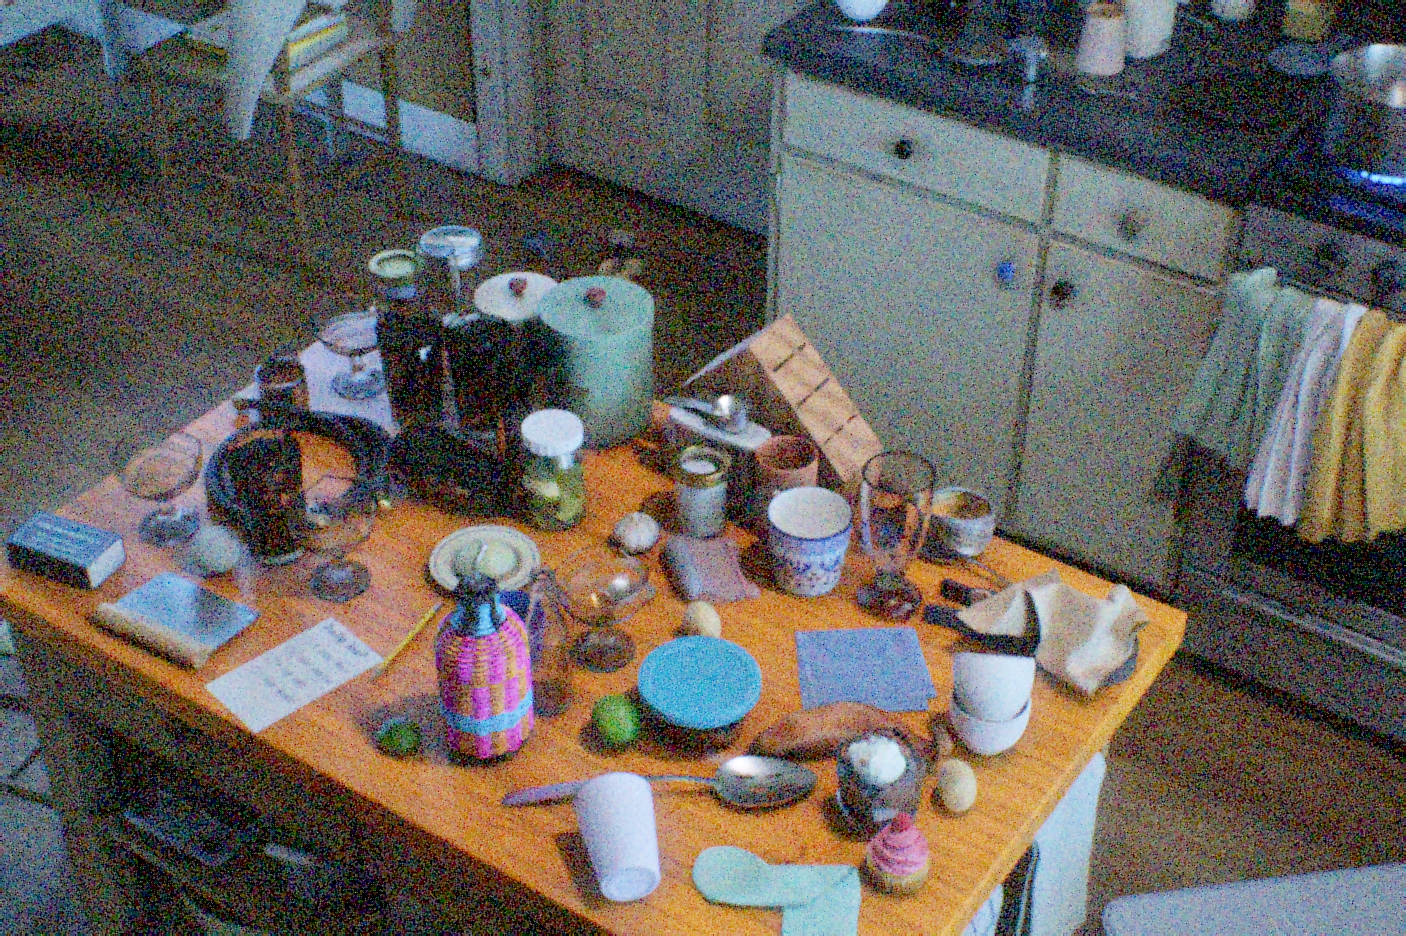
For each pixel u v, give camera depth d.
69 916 2.973
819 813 2.092
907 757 2.030
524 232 4.570
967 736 2.127
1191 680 3.401
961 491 2.443
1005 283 3.300
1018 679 2.090
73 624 2.318
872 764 2.009
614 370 2.526
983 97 3.125
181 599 2.346
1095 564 3.501
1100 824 3.137
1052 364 3.327
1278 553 3.161
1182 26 3.342
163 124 4.348
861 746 2.029
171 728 2.349
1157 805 3.170
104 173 4.773
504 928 2.141
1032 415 3.405
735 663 2.179
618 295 2.567
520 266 4.452
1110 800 3.178
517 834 2.065
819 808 2.097
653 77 4.515
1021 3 3.265
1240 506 3.158
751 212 4.531
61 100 5.073
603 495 2.520
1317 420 2.877
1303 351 2.849
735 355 2.428
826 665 2.266
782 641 2.304
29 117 4.998
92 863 2.694
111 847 2.706
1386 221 2.797
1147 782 3.210
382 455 2.560
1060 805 2.238
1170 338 3.170
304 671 2.256
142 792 2.672
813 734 2.129
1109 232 3.137
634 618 2.334
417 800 2.102
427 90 4.743
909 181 3.308
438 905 2.197
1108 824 3.137
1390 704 3.181
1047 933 2.332
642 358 2.548
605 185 4.748
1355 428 2.830
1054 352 3.313
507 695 2.090
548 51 4.641
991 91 3.145
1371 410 2.799
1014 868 2.315
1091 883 3.041
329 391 2.696
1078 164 3.108
